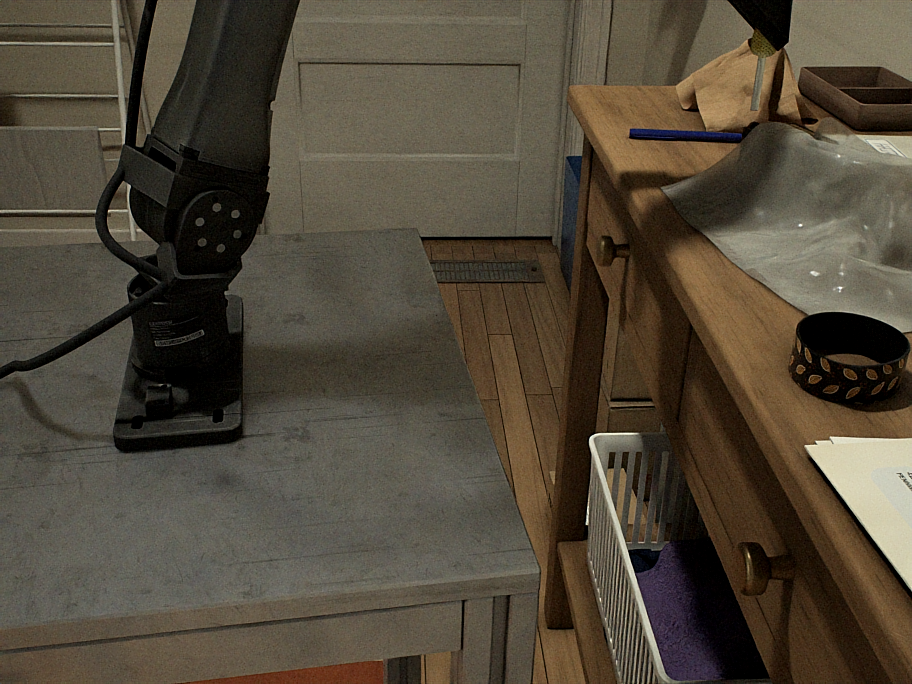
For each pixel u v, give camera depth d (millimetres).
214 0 587
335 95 2574
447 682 1404
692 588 1240
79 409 639
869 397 557
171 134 605
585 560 1380
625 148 954
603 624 1260
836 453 506
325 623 511
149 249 861
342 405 650
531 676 554
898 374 560
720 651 1178
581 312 1237
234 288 798
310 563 517
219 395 639
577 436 1328
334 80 2555
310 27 2478
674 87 1158
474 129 2638
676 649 1194
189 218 600
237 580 505
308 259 850
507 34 2514
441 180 2691
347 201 2704
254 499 563
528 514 1734
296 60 2517
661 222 791
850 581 442
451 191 2708
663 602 1272
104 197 615
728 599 1201
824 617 526
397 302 782
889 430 537
